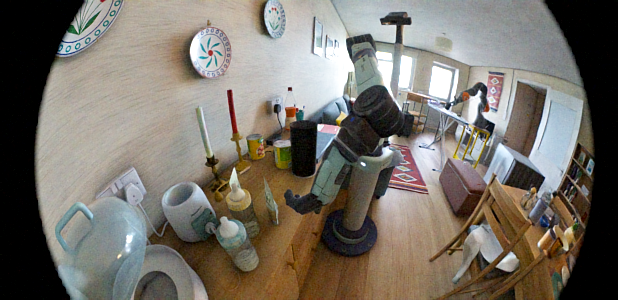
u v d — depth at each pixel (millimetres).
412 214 1441
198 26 338
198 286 207
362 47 393
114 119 189
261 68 757
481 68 2360
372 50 383
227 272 292
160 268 206
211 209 400
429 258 996
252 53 654
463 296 617
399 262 1015
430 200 1602
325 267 1022
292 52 1025
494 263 367
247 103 729
